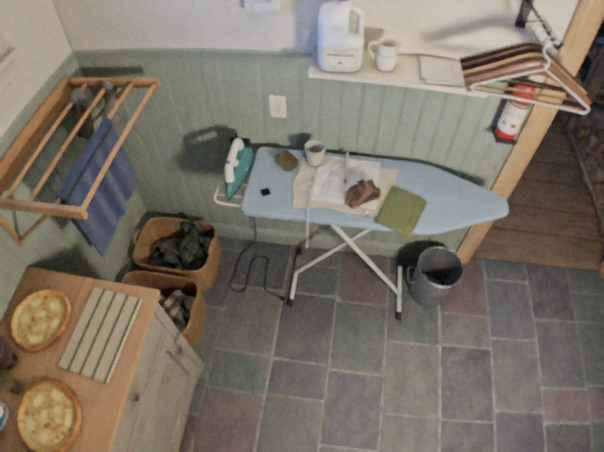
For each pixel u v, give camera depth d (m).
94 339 1.287
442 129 1.655
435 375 2.078
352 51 1.256
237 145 1.675
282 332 2.240
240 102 1.701
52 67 1.453
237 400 2.025
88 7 1.381
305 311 2.312
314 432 1.928
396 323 2.257
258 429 1.941
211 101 1.716
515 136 1.610
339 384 2.068
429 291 2.141
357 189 1.630
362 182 1.606
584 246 2.525
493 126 1.591
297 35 1.407
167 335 1.571
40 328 1.298
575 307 2.268
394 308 2.311
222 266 2.488
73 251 1.777
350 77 1.320
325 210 1.621
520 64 1.064
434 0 1.214
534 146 1.632
